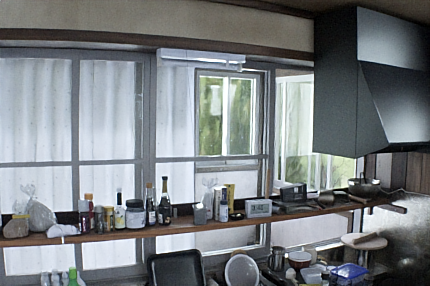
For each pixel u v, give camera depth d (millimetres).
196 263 2286
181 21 1932
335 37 2126
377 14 2037
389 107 1927
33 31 1621
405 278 2419
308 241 3531
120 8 1793
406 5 1920
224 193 2221
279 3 2123
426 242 2380
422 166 2429
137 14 1832
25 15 1601
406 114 1970
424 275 2378
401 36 2138
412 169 2503
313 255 2147
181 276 2220
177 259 2242
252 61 2409
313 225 3469
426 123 2024
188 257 2275
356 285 1875
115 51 2041
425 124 2016
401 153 2588
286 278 1990
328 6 2115
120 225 1898
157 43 1883
